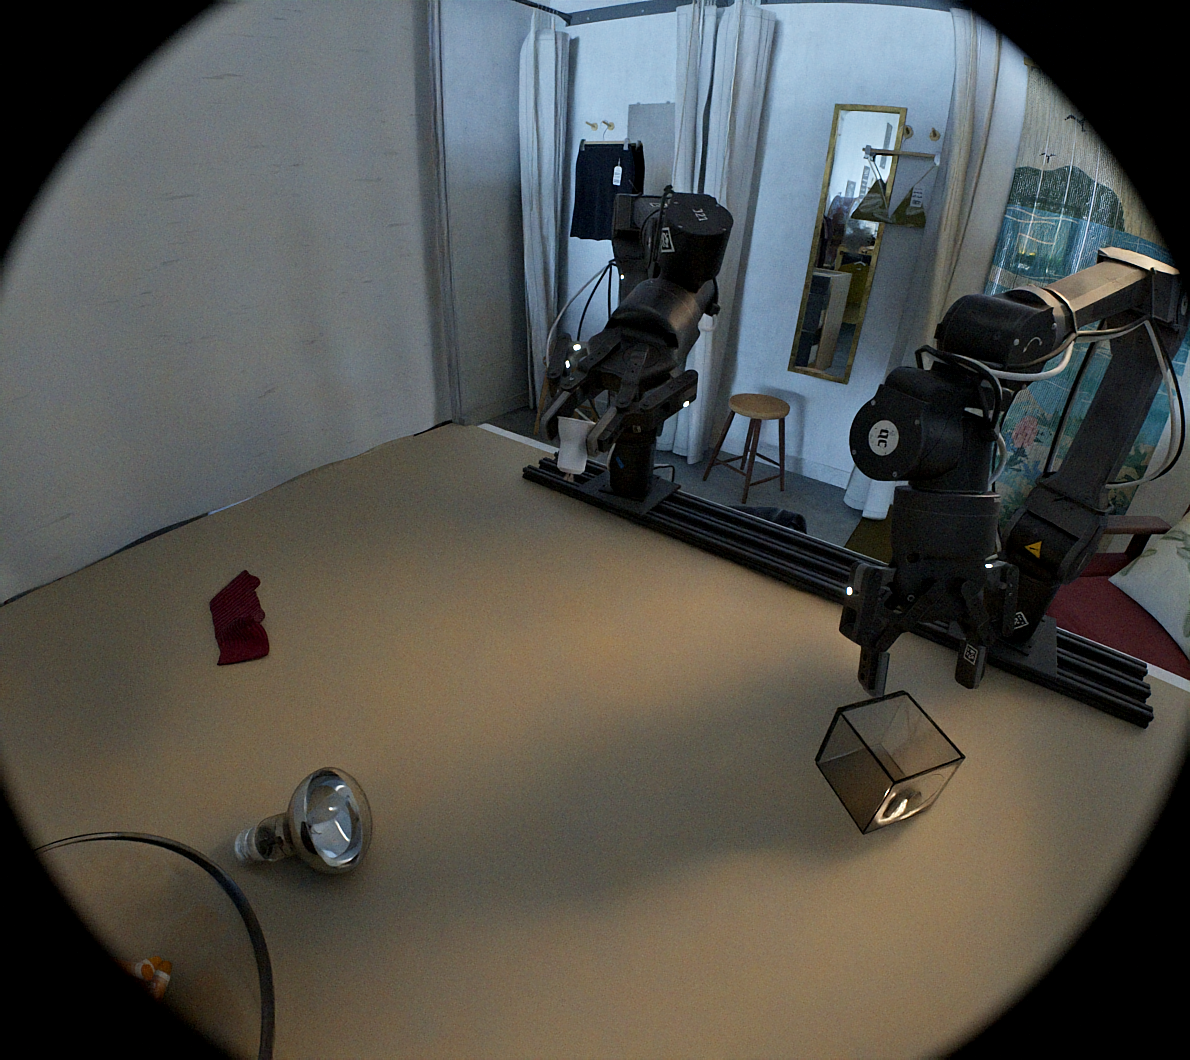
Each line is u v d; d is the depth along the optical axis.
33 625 0.601
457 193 2.785
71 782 0.435
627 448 0.844
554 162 2.938
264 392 0.857
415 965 0.352
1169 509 1.999
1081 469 0.524
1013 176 1.922
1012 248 2.027
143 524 0.776
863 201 2.258
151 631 0.613
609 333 0.484
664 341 0.468
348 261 0.895
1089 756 0.501
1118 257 0.399
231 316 0.771
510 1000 0.337
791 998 0.339
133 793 0.438
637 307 0.460
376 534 0.811
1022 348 0.330
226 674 0.567
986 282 2.141
